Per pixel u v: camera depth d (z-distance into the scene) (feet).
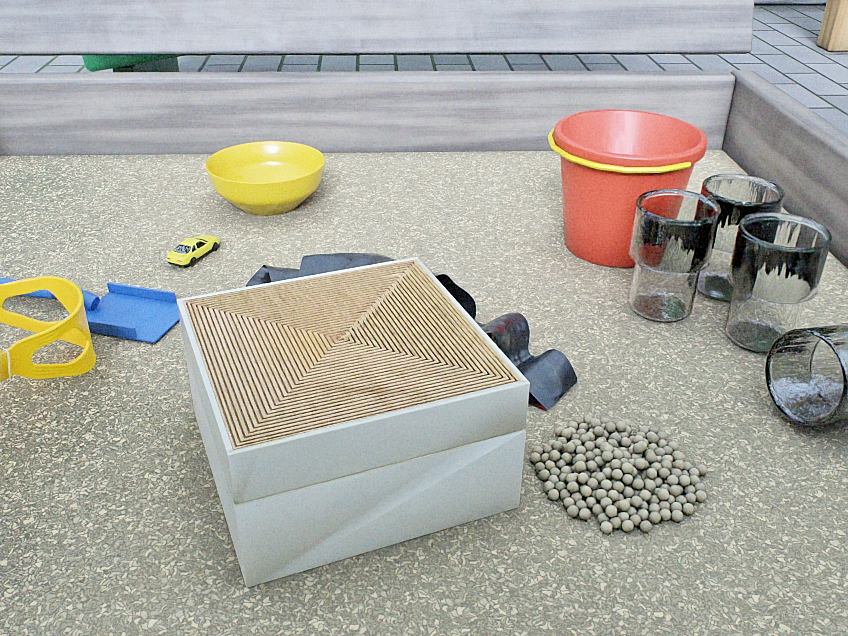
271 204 3.389
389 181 3.848
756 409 2.401
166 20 4.055
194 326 2.063
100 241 3.279
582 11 4.166
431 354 1.956
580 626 1.752
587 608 1.792
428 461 1.853
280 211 3.488
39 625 1.737
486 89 4.079
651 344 2.690
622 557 1.916
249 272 3.075
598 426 2.250
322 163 3.558
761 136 3.887
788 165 3.639
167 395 2.424
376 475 1.813
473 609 1.786
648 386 2.492
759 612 1.788
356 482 1.800
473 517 2.001
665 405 2.412
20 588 1.819
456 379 1.871
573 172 3.023
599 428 2.242
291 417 1.746
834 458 2.222
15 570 1.862
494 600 1.807
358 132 4.150
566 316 2.833
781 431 2.317
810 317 2.847
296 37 4.103
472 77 4.056
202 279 3.024
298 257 3.183
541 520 2.013
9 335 2.688
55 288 2.539
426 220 3.486
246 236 3.334
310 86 4.020
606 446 2.145
